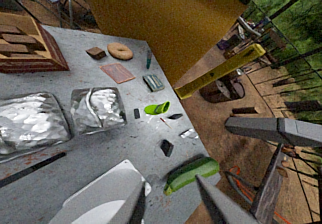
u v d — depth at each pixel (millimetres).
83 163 152
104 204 99
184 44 363
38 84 166
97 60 230
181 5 236
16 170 123
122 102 207
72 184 139
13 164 124
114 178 140
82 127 150
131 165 174
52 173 135
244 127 1129
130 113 215
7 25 160
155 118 236
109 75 223
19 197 117
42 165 112
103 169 159
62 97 173
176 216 178
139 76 265
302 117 3309
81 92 162
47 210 122
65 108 169
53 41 193
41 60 152
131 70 261
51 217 121
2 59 131
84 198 115
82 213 93
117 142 183
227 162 1167
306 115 3240
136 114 173
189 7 242
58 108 158
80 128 151
